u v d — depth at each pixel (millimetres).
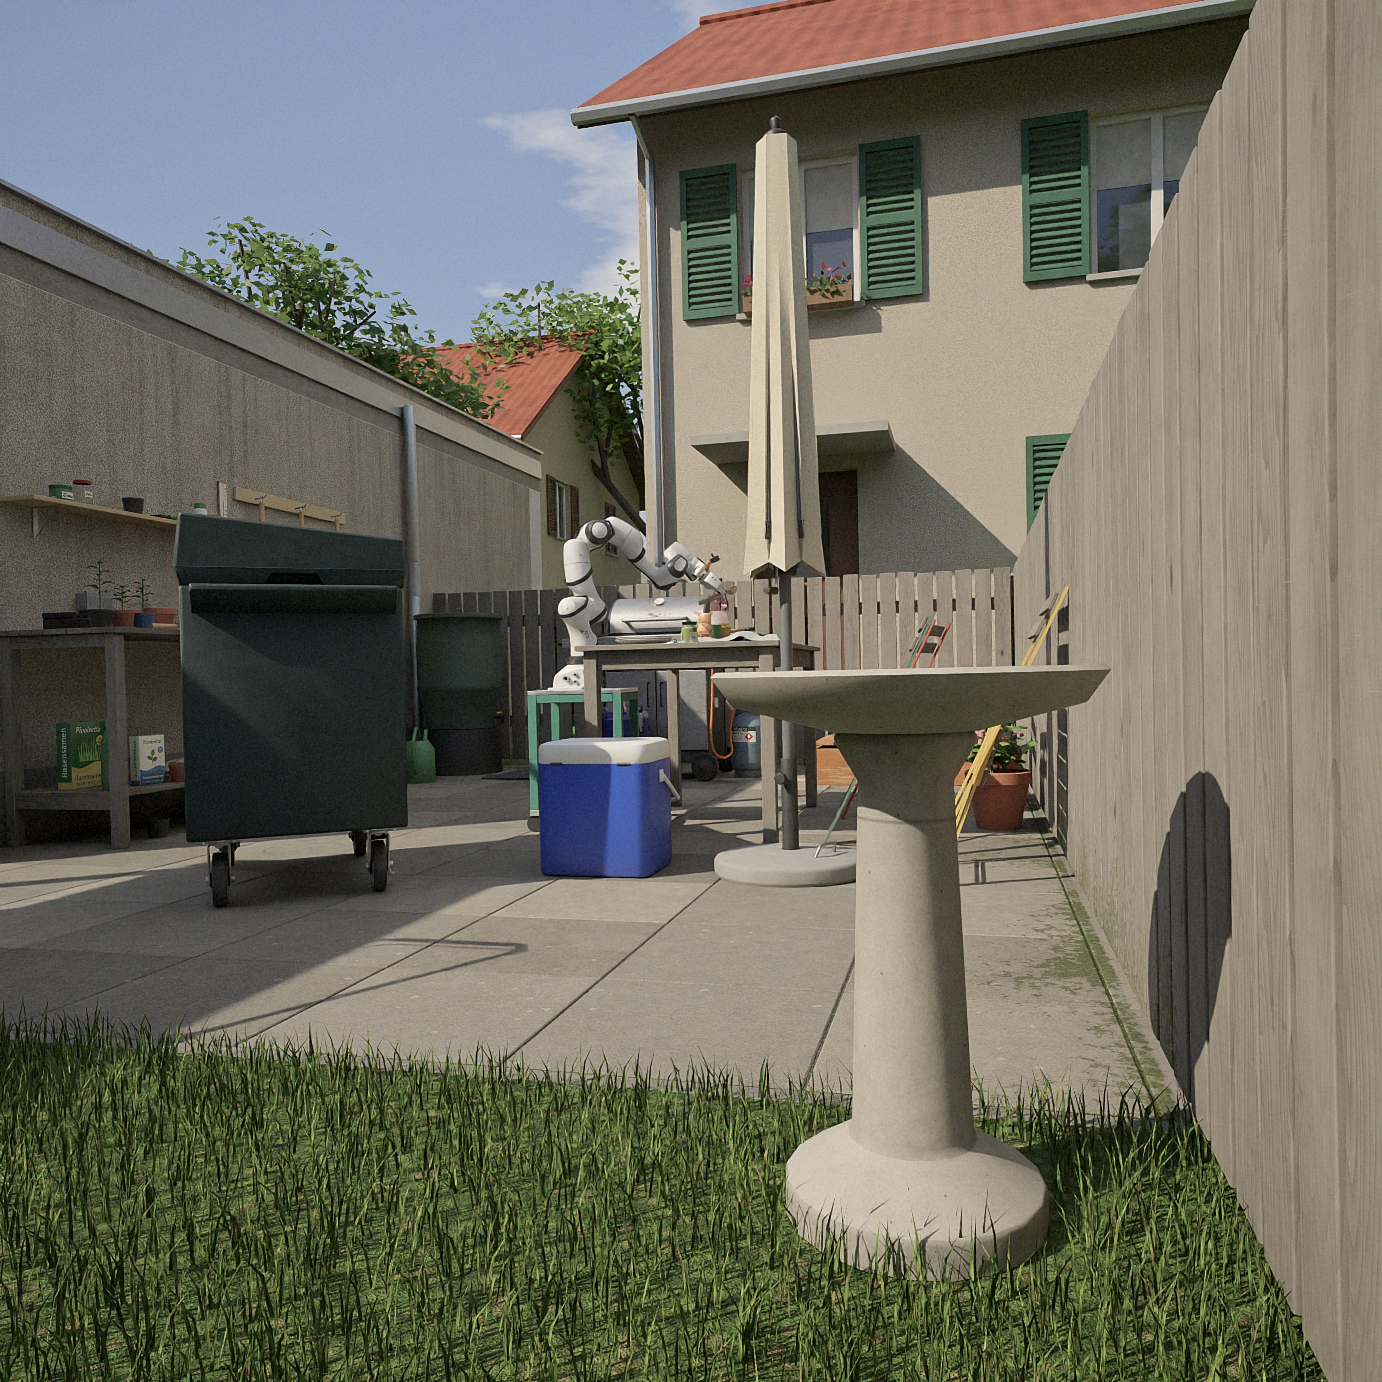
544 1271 1105
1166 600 1476
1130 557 1801
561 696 4270
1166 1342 976
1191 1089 1373
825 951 2379
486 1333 1025
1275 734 957
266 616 2942
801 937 2509
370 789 3054
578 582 4419
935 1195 1134
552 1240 1190
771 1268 1116
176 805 5161
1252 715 1047
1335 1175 826
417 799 5576
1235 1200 1247
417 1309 1032
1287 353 925
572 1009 2006
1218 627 1173
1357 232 746
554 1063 1729
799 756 6986
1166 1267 1112
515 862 3612
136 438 4962
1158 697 1559
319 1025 1948
